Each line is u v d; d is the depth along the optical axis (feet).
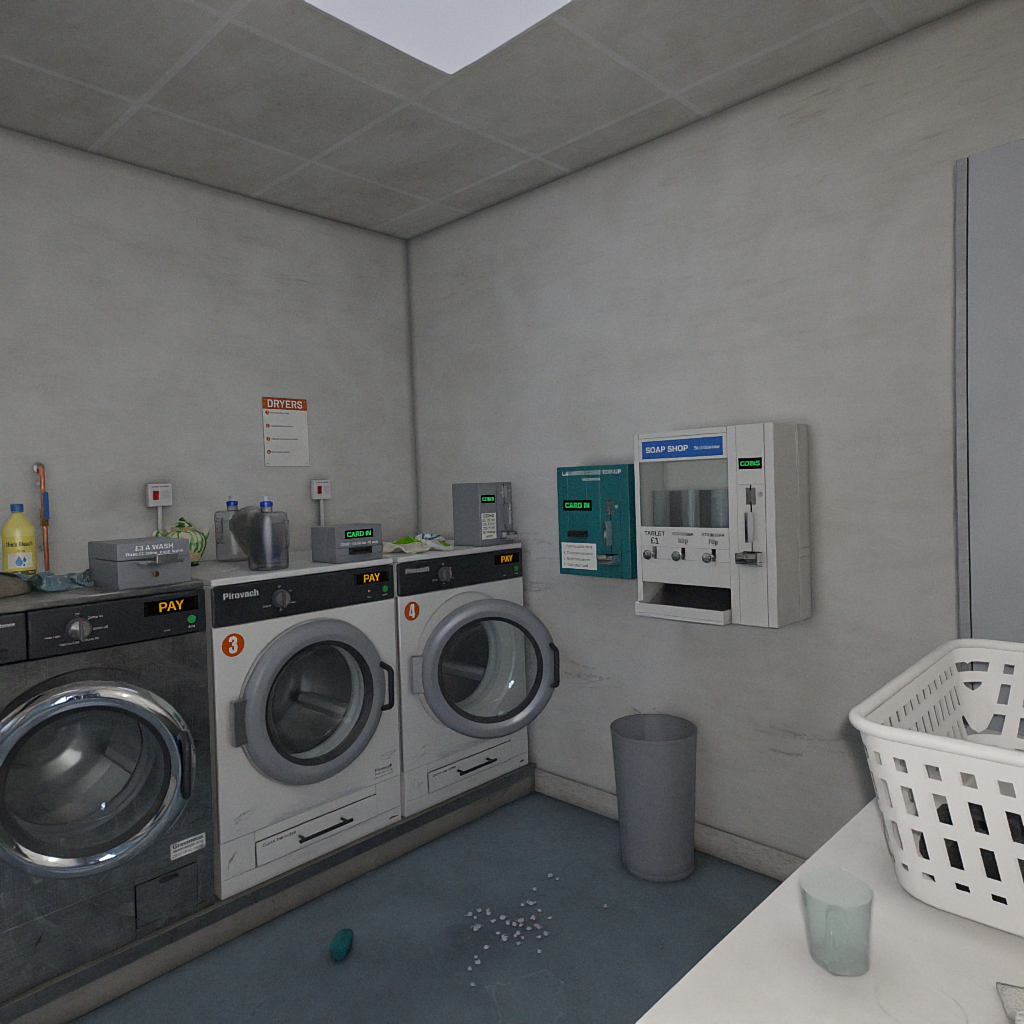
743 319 8.330
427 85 7.647
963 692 4.022
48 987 6.447
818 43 7.210
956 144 6.878
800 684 8.073
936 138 6.984
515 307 10.719
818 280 7.752
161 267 9.546
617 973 6.862
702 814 8.983
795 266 7.909
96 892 6.763
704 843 8.940
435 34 6.741
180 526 8.853
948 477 7.016
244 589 7.710
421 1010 6.482
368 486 11.778
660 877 8.343
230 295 10.184
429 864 8.879
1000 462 4.641
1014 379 4.576
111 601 6.821
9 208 8.413
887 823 2.852
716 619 7.632
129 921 6.967
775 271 8.059
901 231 7.206
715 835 8.833
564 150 9.213
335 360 11.356
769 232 8.088
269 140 8.740
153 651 7.086
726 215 8.421
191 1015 6.568
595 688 10.020
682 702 9.096
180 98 7.803
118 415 9.170
